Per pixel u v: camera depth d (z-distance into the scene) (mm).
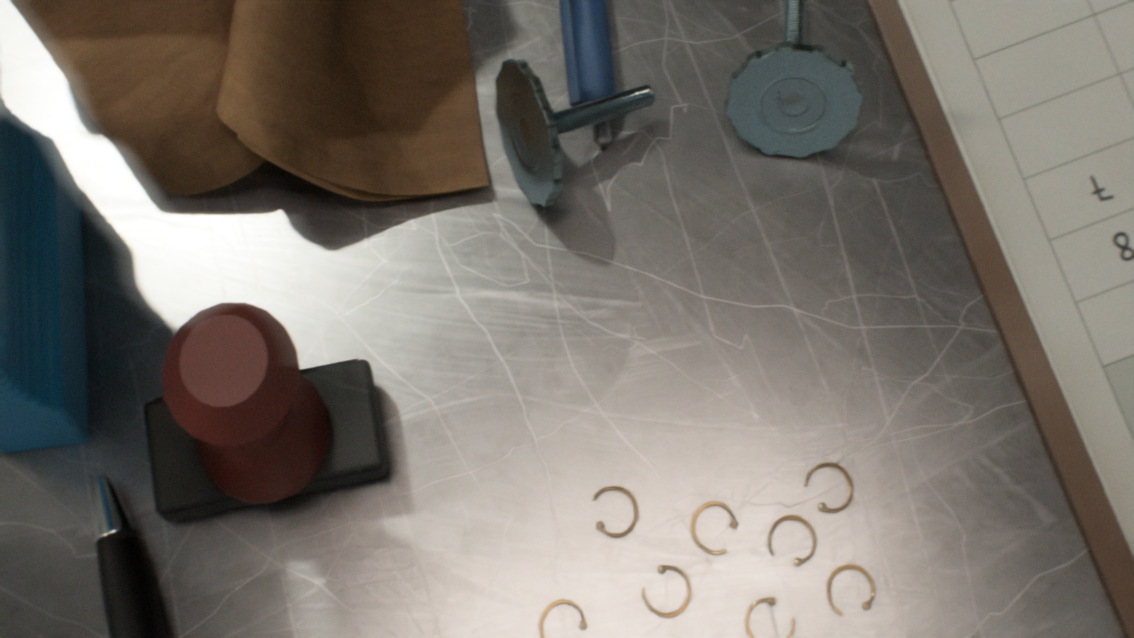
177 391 438
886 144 541
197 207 532
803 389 522
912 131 542
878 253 532
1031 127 539
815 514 513
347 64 523
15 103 540
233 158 520
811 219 535
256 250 529
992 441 519
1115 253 529
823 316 527
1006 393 522
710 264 531
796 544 510
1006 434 519
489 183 536
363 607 504
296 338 523
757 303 528
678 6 551
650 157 539
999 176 535
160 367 520
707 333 525
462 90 541
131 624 489
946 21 547
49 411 482
